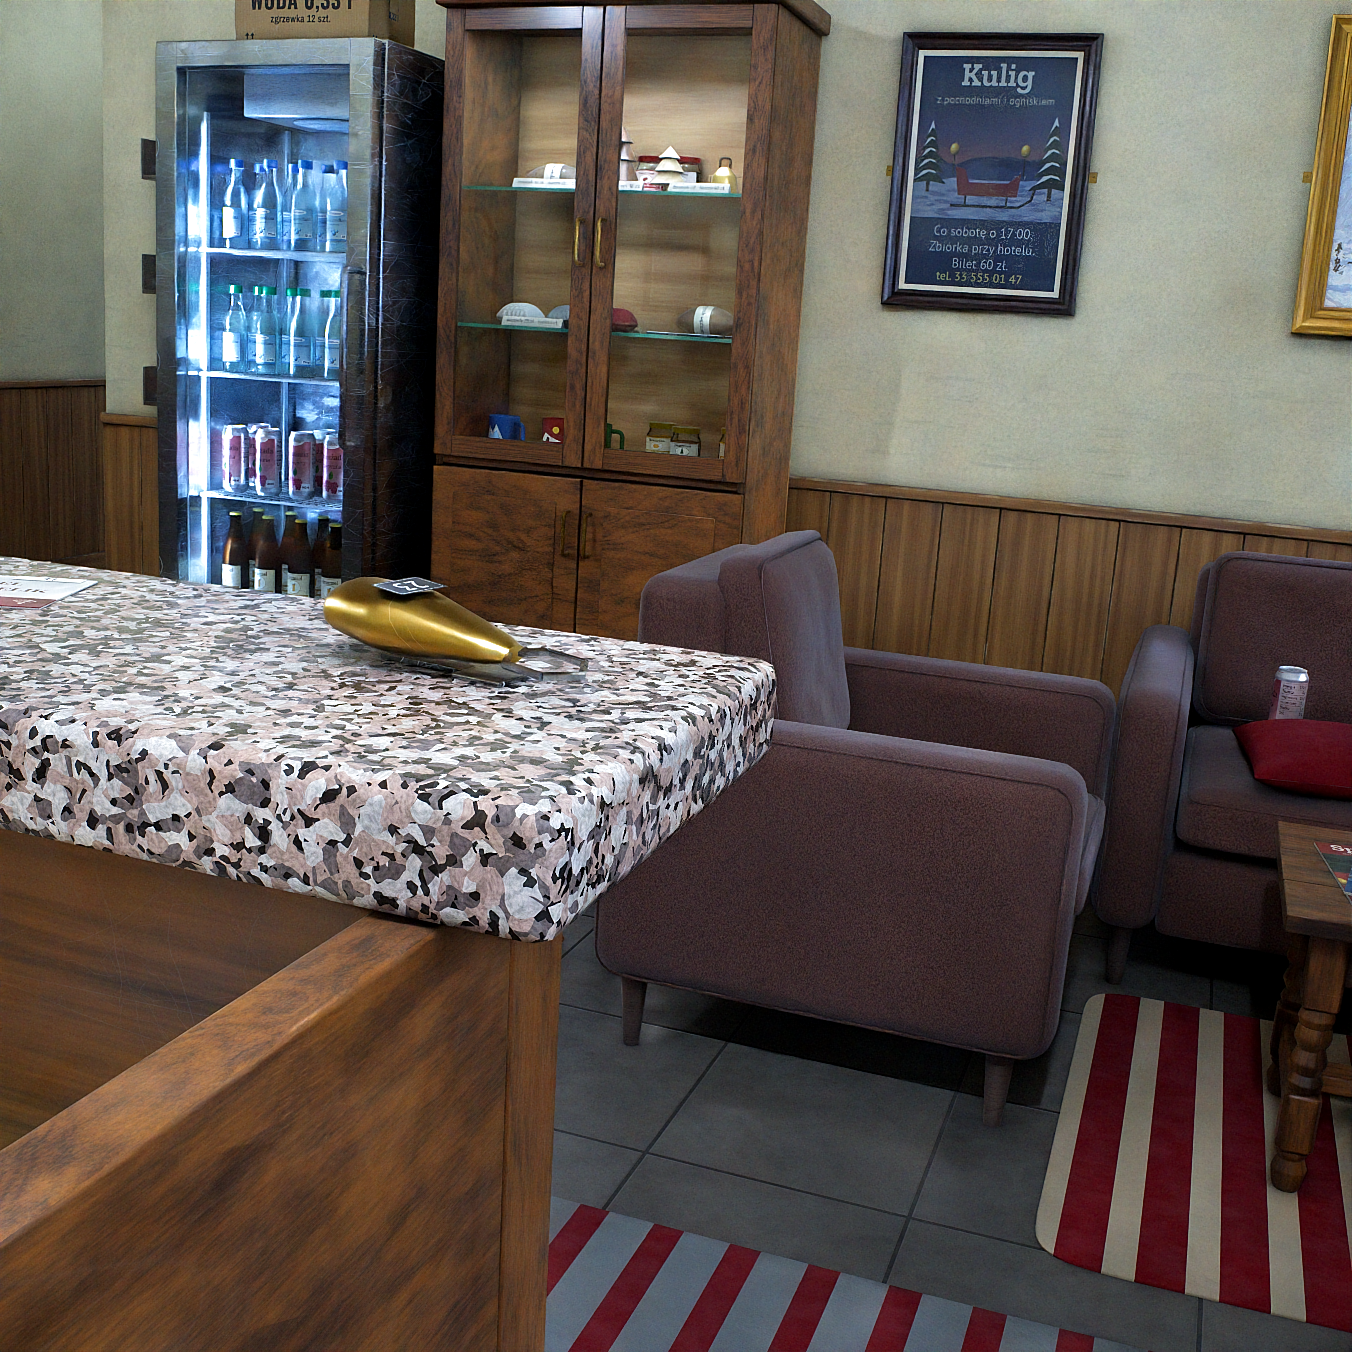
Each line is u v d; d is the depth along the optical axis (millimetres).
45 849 446
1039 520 3593
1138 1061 2595
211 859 368
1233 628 3186
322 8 3458
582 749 381
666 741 403
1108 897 2824
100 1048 455
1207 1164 2270
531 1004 413
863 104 3560
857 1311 1879
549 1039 430
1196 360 3417
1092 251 3448
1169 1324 1891
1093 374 3502
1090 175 3415
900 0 3483
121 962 445
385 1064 336
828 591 2707
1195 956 3079
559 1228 2018
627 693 441
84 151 5995
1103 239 3435
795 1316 1863
